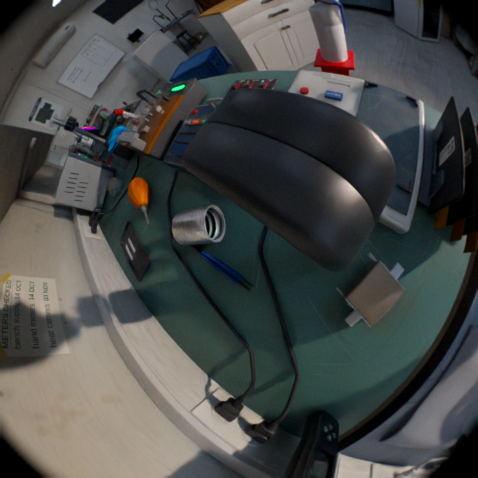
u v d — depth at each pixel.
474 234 0.055
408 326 0.114
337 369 0.146
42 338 0.127
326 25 0.199
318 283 0.178
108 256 0.392
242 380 0.200
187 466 0.080
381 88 0.125
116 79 1.841
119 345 0.214
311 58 0.928
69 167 0.360
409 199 0.114
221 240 0.248
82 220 0.458
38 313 0.155
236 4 0.439
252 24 0.604
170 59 1.661
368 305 0.124
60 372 0.109
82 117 1.785
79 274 0.322
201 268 0.259
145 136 0.315
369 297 0.125
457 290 0.081
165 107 0.299
